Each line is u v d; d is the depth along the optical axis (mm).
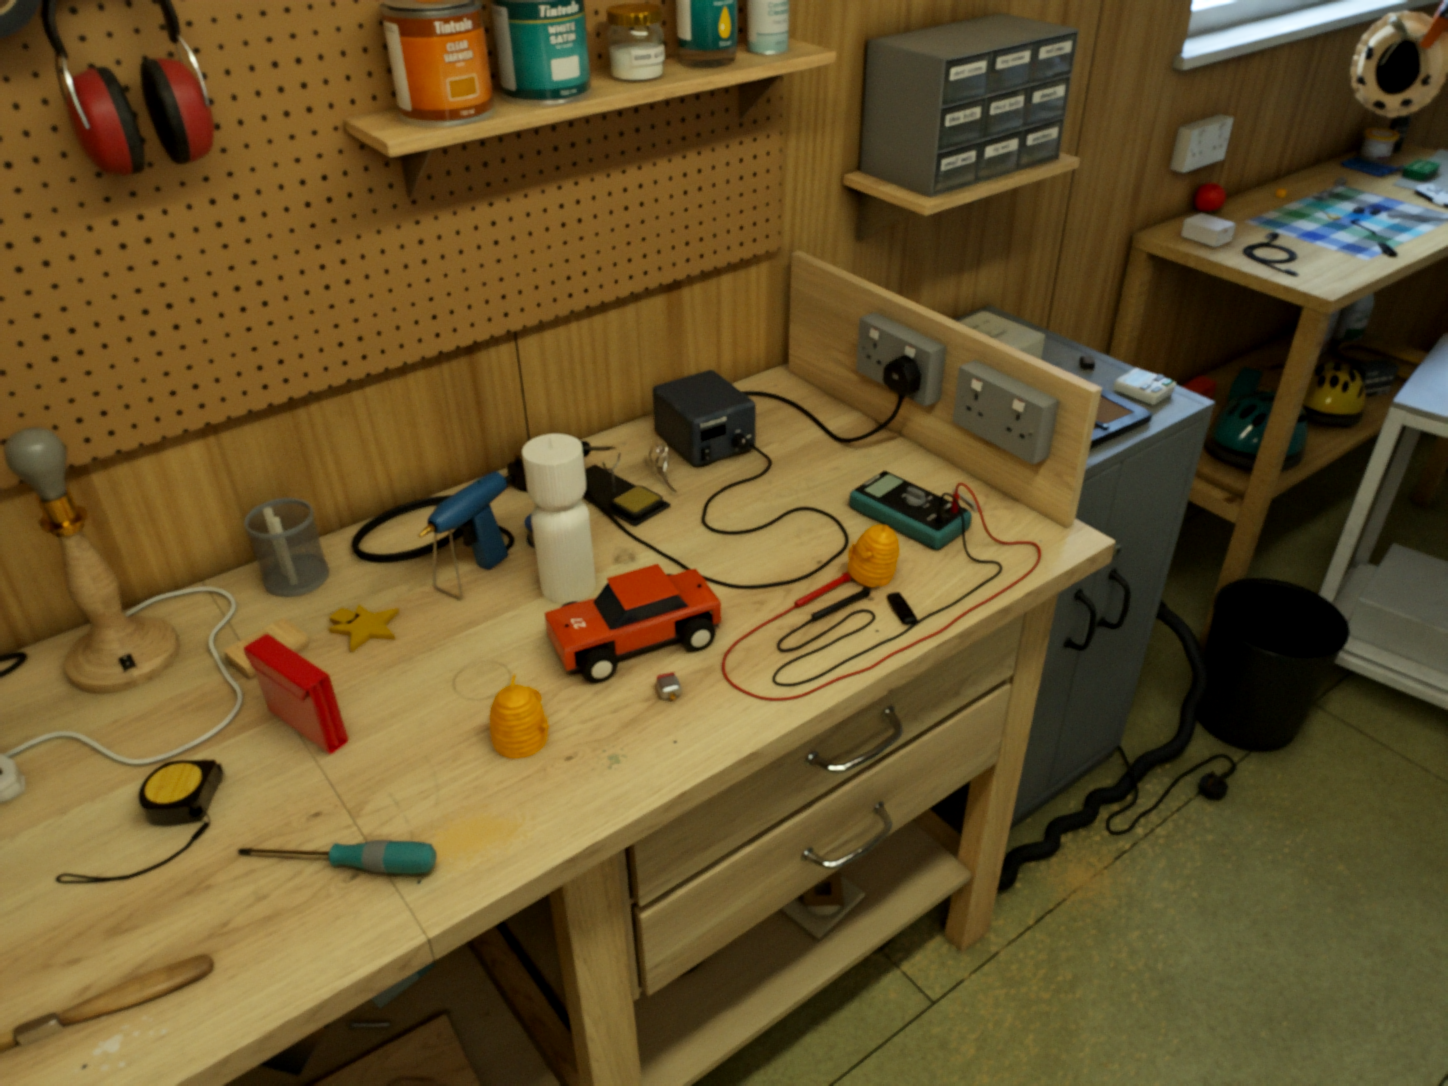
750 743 1224
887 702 1424
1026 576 1453
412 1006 1723
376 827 1137
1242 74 2388
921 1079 1844
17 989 996
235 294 1303
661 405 1696
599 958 1314
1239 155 2531
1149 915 2090
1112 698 2234
